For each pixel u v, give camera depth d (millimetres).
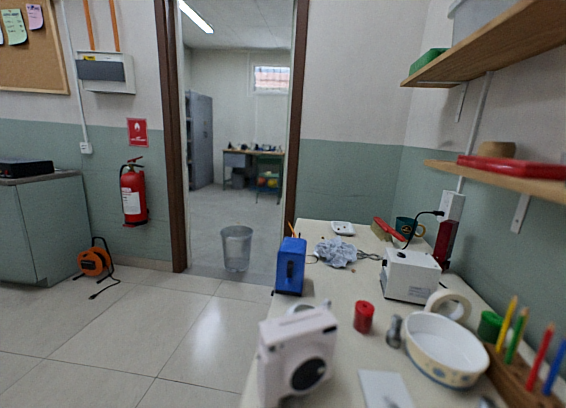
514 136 639
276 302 603
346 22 1373
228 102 4873
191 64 4798
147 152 1746
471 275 753
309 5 1379
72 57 1645
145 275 1903
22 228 1528
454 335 501
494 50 579
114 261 2021
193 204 3734
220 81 4796
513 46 554
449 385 421
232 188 4867
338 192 1614
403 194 1406
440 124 1038
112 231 1960
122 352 1261
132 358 1232
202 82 4851
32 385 1100
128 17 1540
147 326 1426
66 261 1805
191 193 4348
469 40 540
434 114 1103
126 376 1146
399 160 1510
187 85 4730
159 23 1510
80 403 1037
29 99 1779
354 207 1623
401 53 1370
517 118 636
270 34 3780
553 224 518
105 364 1198
